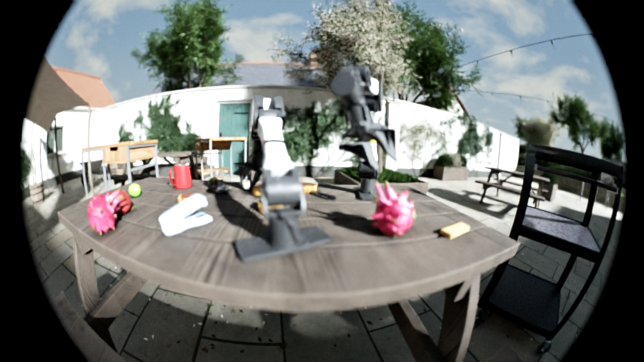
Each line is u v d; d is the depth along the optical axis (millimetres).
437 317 760
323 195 715
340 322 824
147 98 3519
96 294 189
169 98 3653
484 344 429
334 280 271
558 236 314
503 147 6551
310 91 4537
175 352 394
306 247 363
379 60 2772
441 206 636
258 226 445
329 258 334
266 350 597
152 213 407
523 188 510
